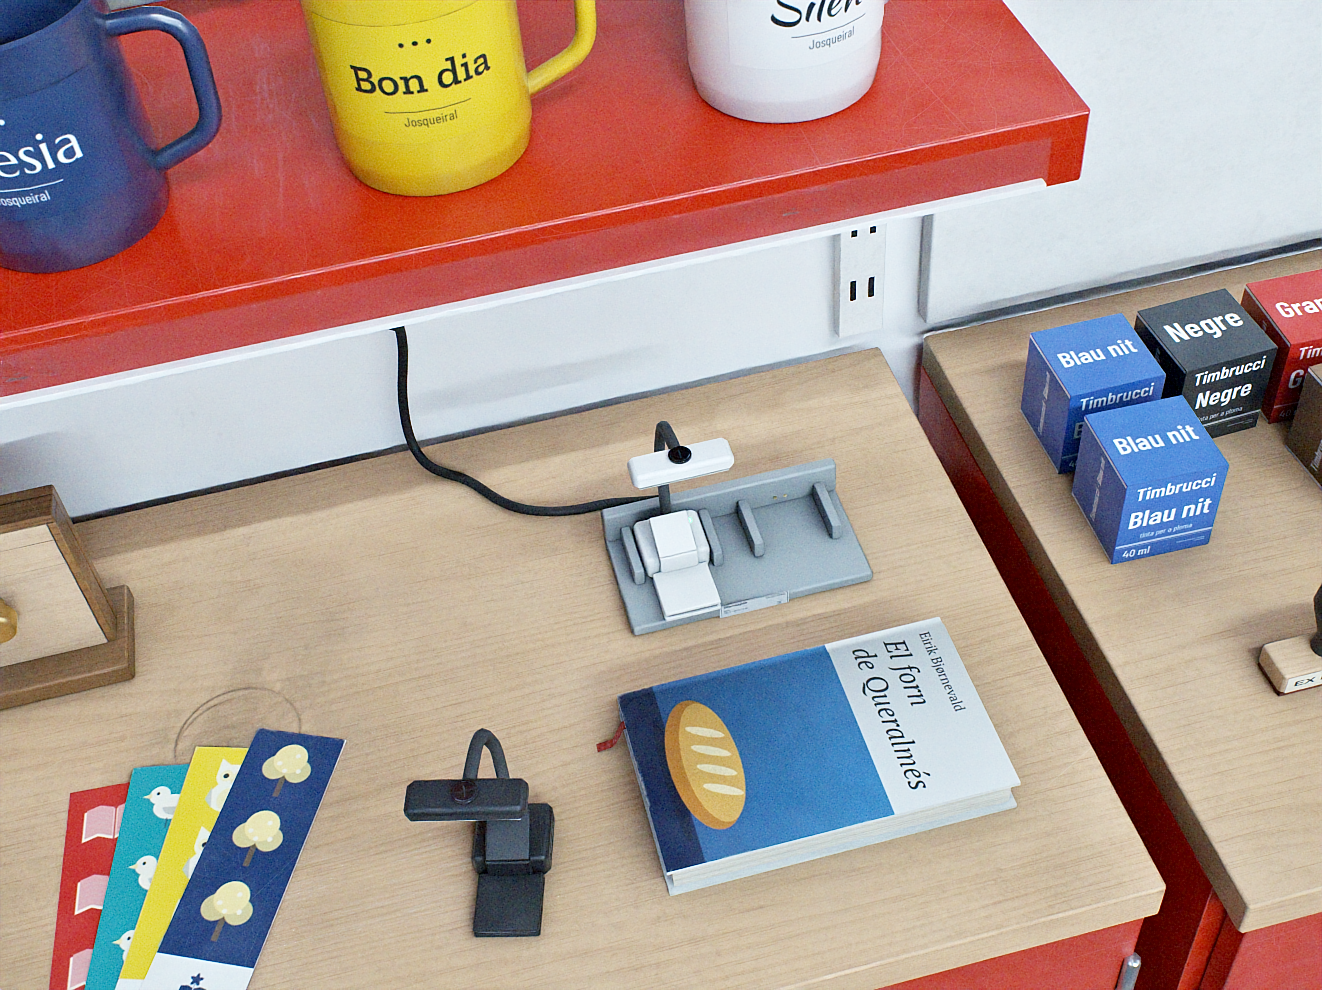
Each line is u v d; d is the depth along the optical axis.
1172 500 0.858
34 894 0.793
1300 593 0.864
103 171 0.594
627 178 0.630
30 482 0.962
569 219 0.616
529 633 0.885
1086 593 0.875
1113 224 1.001
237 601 0.918
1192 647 0.845
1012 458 0.951
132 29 0.581
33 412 0.926
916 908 0.751
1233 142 0.978
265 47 0.722
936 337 1.032
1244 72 0.941
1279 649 0.818
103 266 0.615
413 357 0.965
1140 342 0.919
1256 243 1.044
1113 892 0.750
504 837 0.766
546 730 0.839
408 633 0.892
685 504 0.909
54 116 0.569
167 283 0.605
